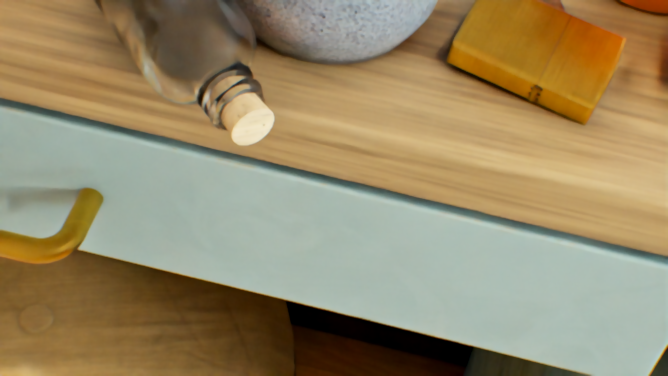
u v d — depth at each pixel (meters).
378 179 0.393
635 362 0.443
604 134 0.389
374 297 0.449
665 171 0.381
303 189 0.409
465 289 0.432
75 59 0.384
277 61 0.395
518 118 0.390
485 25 0.395
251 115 0.339
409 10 0.379
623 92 0.405
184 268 0.462
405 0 0.375
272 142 0.391
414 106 0.388
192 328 0.720
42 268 0.734
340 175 0.396
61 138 0.417
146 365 0.696
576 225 0.389
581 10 0.435
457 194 0.390
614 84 0.408
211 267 0.457
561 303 0.426
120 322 0.713
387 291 0.444
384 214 0.410
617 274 0.407
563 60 0.391
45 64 0.386
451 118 0.386
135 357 0.698
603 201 0.378
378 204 0.406
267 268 0.450
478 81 0.400
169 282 0.741
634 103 0.402
